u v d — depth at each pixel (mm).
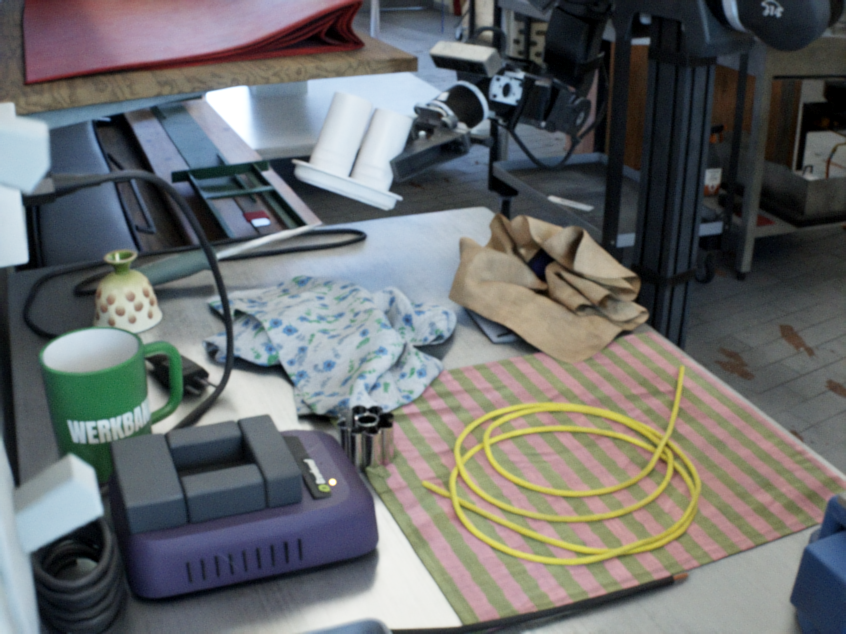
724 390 861
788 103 3723
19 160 159
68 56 1321
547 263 1013
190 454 661
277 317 908
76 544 627
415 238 1188
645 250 1280
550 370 893
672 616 602
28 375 878
